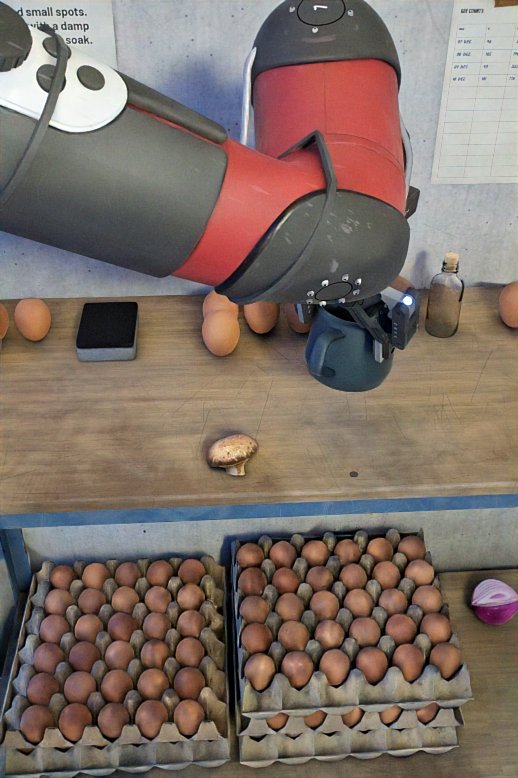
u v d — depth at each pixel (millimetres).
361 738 1127
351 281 432
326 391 899
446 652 1070
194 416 860
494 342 985
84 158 345
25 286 1068
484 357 958
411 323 683
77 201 354
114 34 901
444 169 1012
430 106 969
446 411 871
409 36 923
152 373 925
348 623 1130
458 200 1040
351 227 410
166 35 905
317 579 1176
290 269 405
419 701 1069
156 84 934
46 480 777
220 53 920
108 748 1104
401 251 440
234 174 378
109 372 926
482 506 808
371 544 1233
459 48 931
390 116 461
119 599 1212
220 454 763
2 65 324
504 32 925
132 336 940
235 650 1181
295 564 1206
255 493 765
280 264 403
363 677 1049
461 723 1088
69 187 349
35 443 822
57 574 1248
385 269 439
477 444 826
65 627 1176
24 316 938
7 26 325
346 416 862
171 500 761
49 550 1345
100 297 1068
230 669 1241
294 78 461
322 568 1186
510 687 1219
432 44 929
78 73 342
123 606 1212
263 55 478
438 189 1030
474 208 1048
